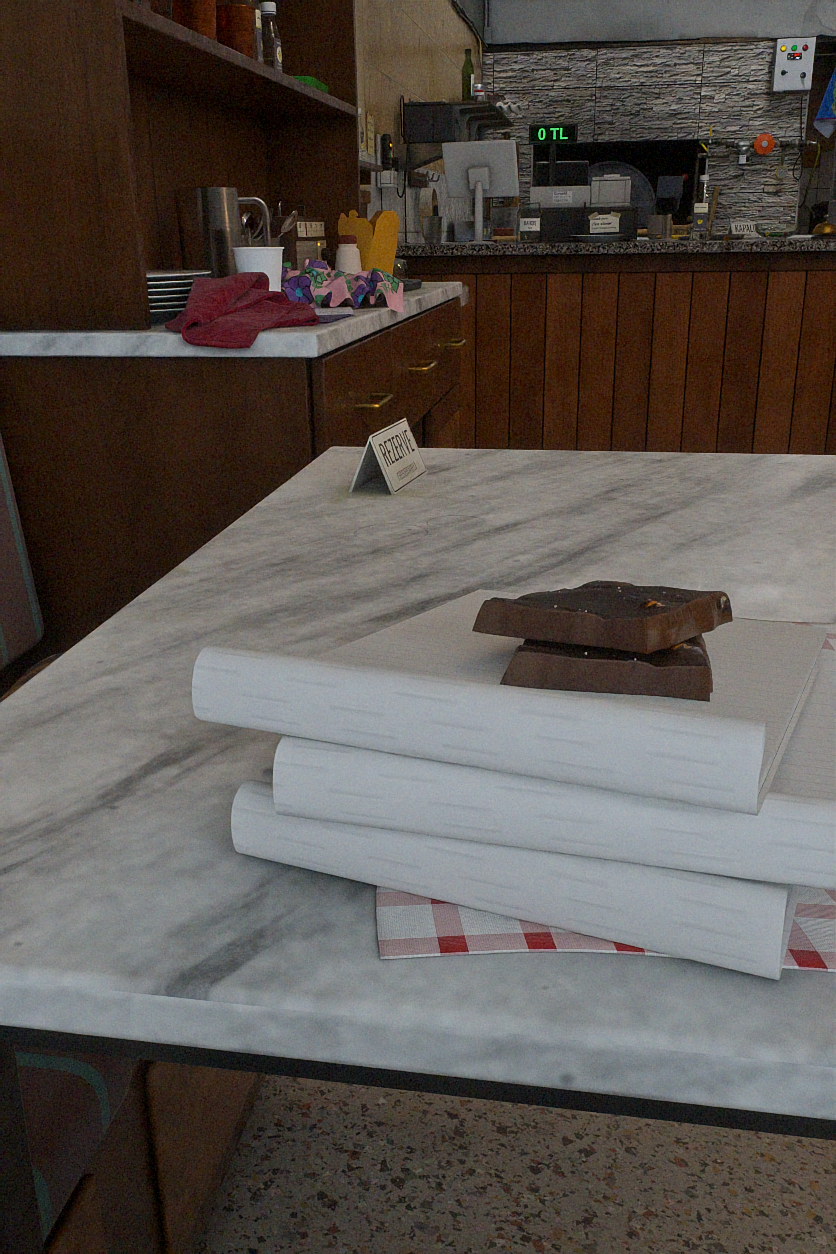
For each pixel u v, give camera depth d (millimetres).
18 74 1317
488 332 3798
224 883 427
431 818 390
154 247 1930
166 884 427
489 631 506
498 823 384
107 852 450
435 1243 1139
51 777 513
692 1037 343
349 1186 1208
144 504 1458
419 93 4540
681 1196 1189
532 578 795
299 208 2556
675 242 3556
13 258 1395
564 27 6490
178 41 1473
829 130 3855
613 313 3706
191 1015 369
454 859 398
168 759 529
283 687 404
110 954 386
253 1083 1206
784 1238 1138
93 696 603
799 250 3501
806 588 763
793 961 374
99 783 507
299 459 1400
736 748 343
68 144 1335
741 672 507
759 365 3699
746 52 6279
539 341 3780
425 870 403
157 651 666
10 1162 490
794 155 6415
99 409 1423
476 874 395
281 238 2299
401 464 1092
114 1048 449
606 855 378
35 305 1411
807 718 500
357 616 722
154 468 1438
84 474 1458
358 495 1054
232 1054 440
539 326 3763
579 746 361
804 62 6117
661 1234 1145
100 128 1322
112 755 534
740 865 365
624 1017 351
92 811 482
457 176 3773
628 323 3710
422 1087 429
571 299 3714
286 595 766
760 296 3610
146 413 1414
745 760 341
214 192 1866
